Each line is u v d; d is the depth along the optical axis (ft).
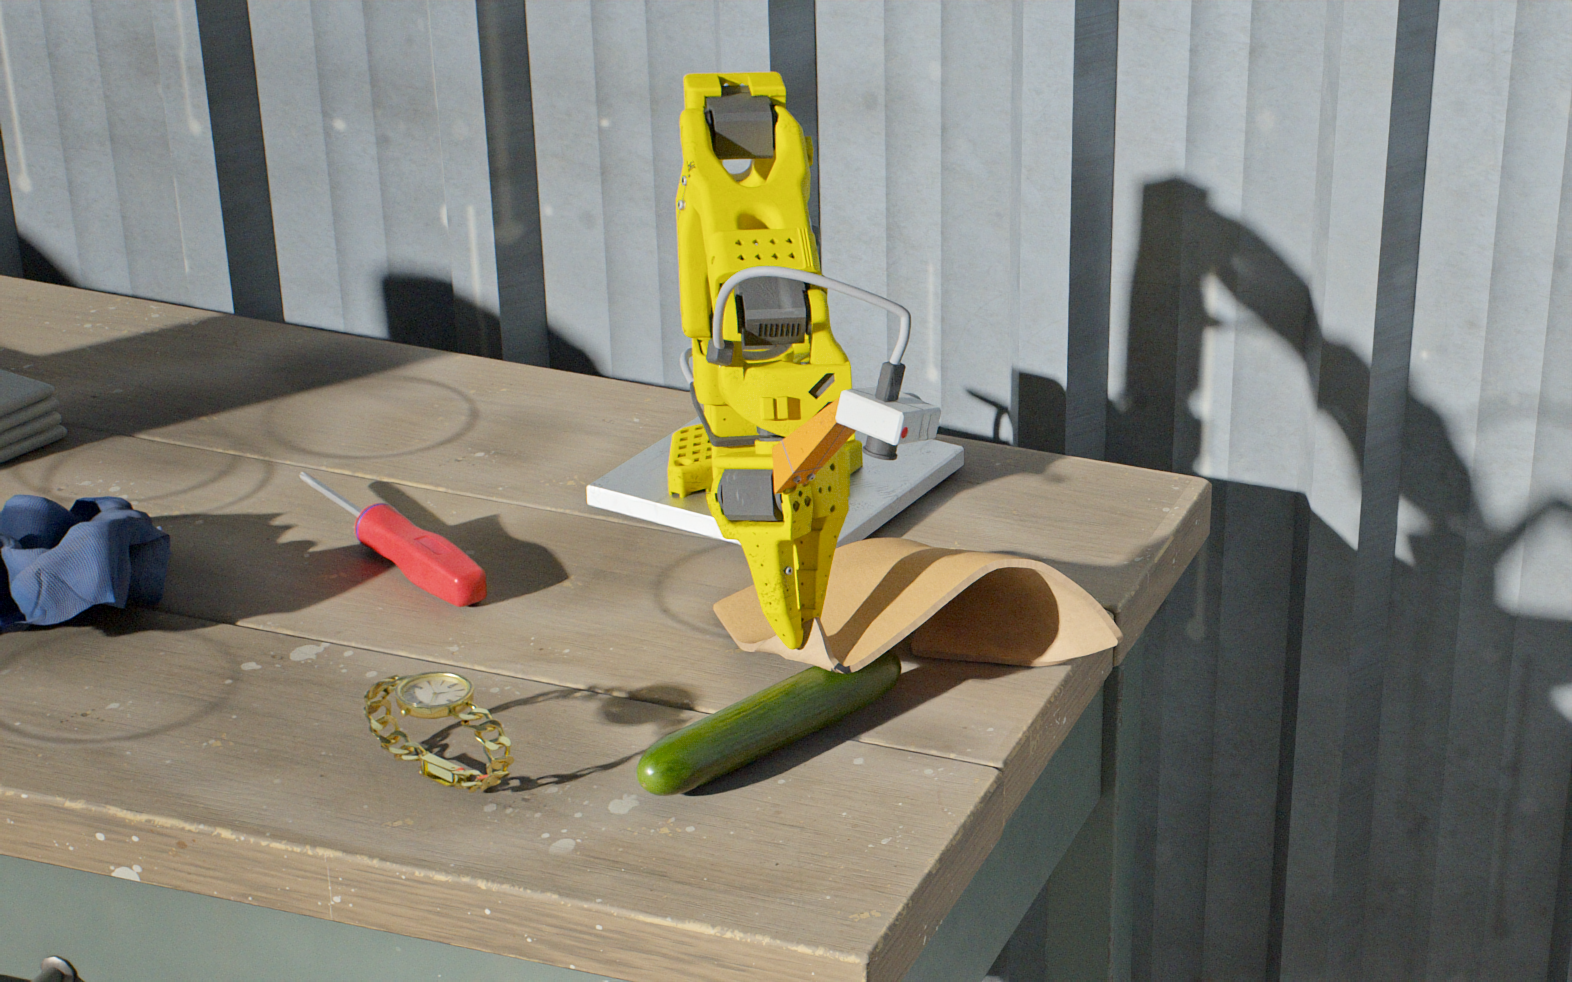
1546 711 6.479
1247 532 6.477
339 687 5.206
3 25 6.729
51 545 5.483
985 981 7.194
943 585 5.167
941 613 5.502
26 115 6.817
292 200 6.734
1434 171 6.011
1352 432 6.203
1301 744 6.563
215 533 5.675
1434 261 6.095
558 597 5.530
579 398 6.284
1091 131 6.109
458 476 5.940
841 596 5.339
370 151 6.625
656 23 6.312
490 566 5.620
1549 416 6.177
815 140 6.331
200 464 5.920
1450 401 6.220
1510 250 6.043
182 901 4.949
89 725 5.058
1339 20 5.848
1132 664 6.152
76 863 4.910
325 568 5.579
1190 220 6.191
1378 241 6.004
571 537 5.738
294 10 6.523
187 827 4.820
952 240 6.355
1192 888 6.921
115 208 6.861
